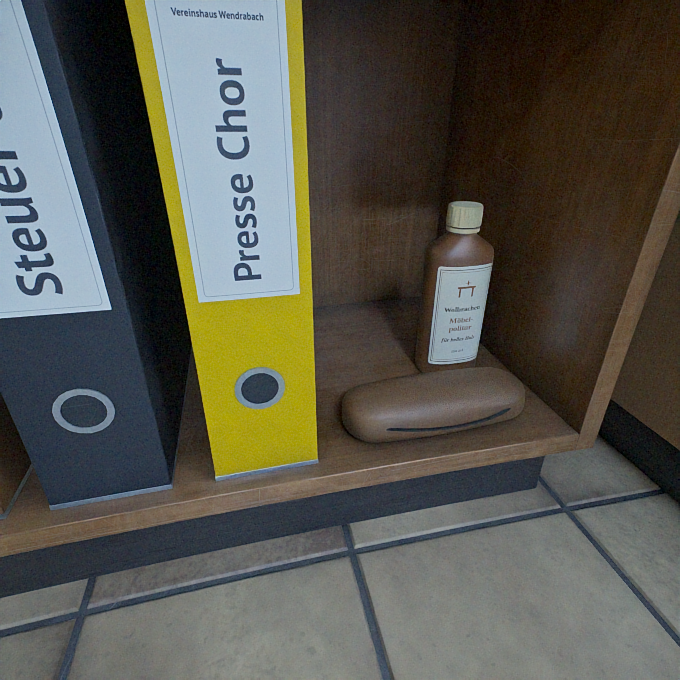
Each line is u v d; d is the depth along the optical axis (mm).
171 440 329
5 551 288
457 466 351
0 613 329
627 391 437
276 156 230
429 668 295
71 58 208
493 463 359
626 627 320
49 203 217
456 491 404
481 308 415
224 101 213
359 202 545
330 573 352
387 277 601
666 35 267
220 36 202
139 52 198
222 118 216
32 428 269
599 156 319
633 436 455
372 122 506
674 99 265
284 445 320
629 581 352
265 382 291
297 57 212
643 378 418
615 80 302
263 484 317
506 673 294
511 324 443
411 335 522
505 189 430
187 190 227
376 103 498
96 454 287
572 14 333
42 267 229
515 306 433
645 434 441
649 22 276
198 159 222
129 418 281
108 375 264
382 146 521
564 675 294
